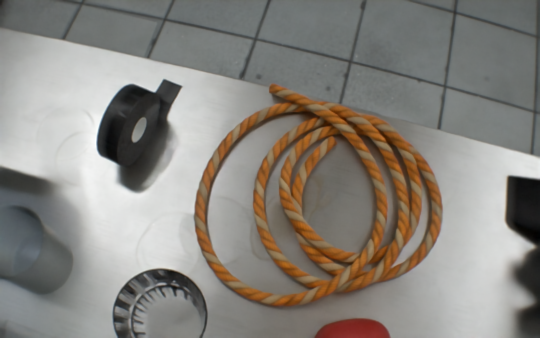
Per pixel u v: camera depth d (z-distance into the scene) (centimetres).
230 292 56.5
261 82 169.0
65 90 65.4
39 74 66.3
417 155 60.9
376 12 179.3
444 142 62.8
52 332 54.7
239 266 57.5
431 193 59.5
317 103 61.9
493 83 169.5
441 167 61.6
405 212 58.0
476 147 62.6
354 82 169.1
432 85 168.9
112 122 54.7
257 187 59.4
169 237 58.7
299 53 173.0
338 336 47.8
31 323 55.0
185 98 64.9
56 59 67.1
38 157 62.1
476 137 162.3
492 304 55.8
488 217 59.4
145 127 60.0
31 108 64.5
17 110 64.4
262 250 58.2
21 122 63.8
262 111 62.8
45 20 178.7
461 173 61.4
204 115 64.0
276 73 170.2
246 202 60.1
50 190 60.6
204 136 63.0
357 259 55.3
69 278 56.9
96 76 66.1
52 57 67.2
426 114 165.1
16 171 61.4
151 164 61.8
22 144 62.7
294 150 61.1
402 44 174.6
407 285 56.7
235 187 60.8
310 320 55.4
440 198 59.1
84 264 57.5
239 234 58.8
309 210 59.8
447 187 60.7
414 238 58.6
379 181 59.7
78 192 60.5
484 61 172.6
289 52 173.1
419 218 58.3
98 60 66.9
